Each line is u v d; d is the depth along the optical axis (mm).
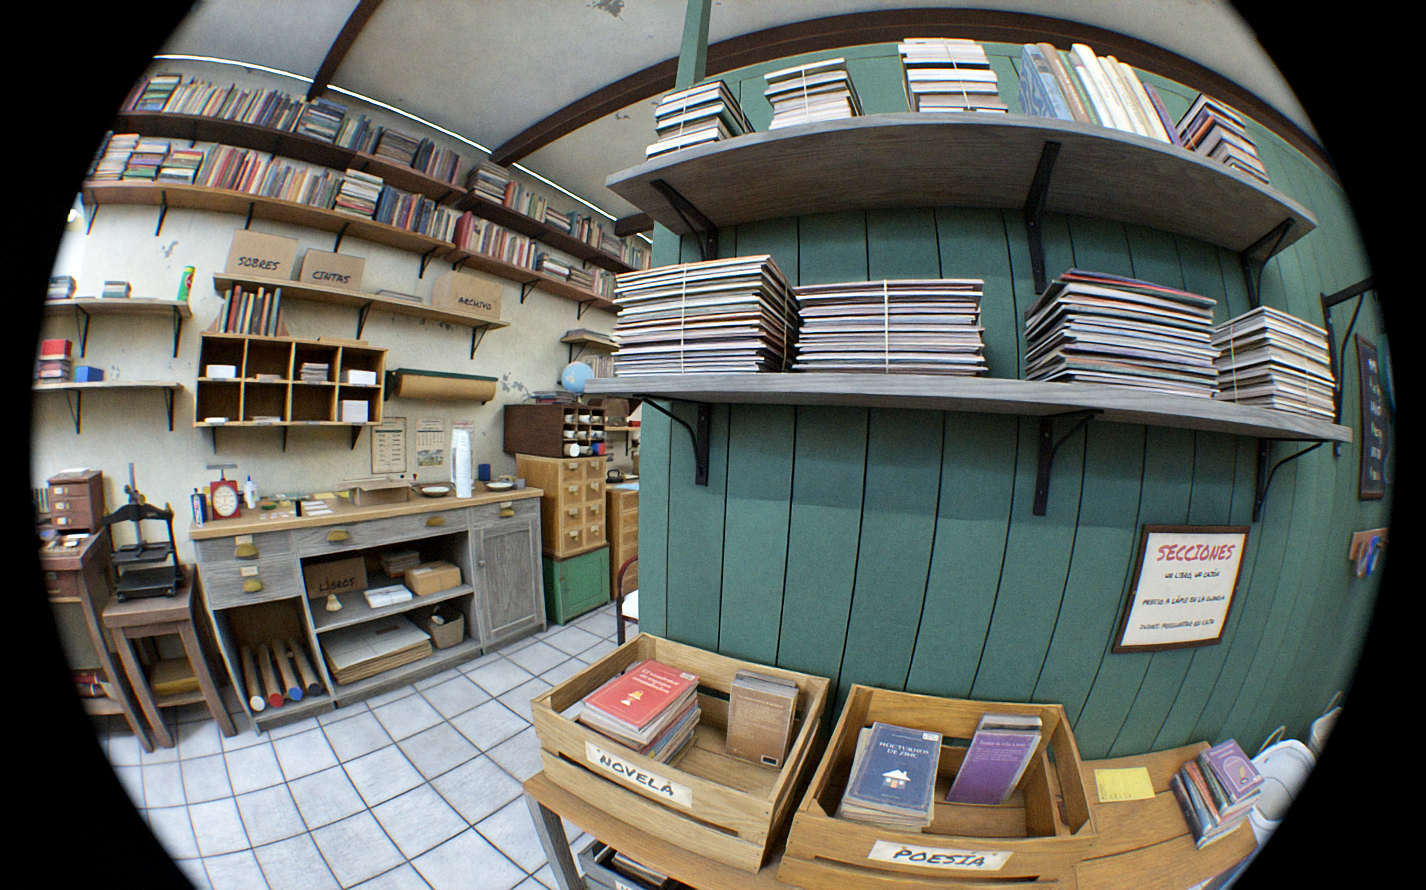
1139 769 352
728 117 607
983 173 493
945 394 438
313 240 1310
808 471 780
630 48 1420
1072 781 313
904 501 699
